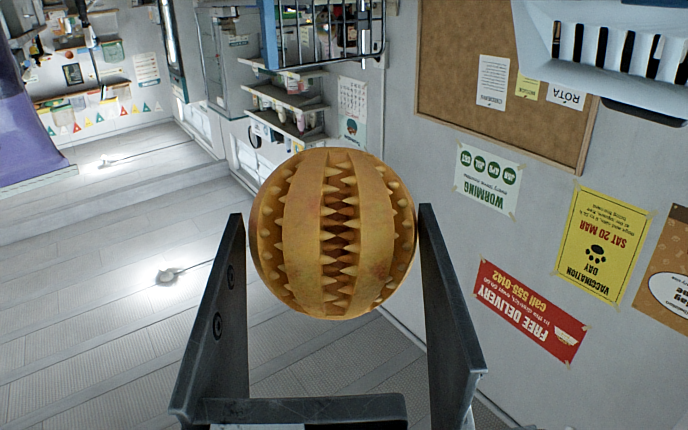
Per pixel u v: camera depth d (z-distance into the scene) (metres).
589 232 1.409
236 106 3.373
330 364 2.558
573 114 1.316
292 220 0.134
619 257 1.330
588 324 1.519
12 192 0.298
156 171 5.312
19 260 3.560
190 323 2.879
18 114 0.253
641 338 1.333
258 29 2.704
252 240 0.148
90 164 5.662
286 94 2.949
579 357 1.596
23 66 1.248
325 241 0.145
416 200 2.226
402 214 0.152
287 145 2.995
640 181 1.197
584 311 1.520
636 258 1.276
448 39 1.669
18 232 3.831
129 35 6.304
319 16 1.715
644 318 1.305
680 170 1.082
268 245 0.147
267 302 3.077
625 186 1.245
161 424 2.153
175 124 7.150
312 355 2.625
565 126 1.357
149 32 6.478
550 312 1.667
